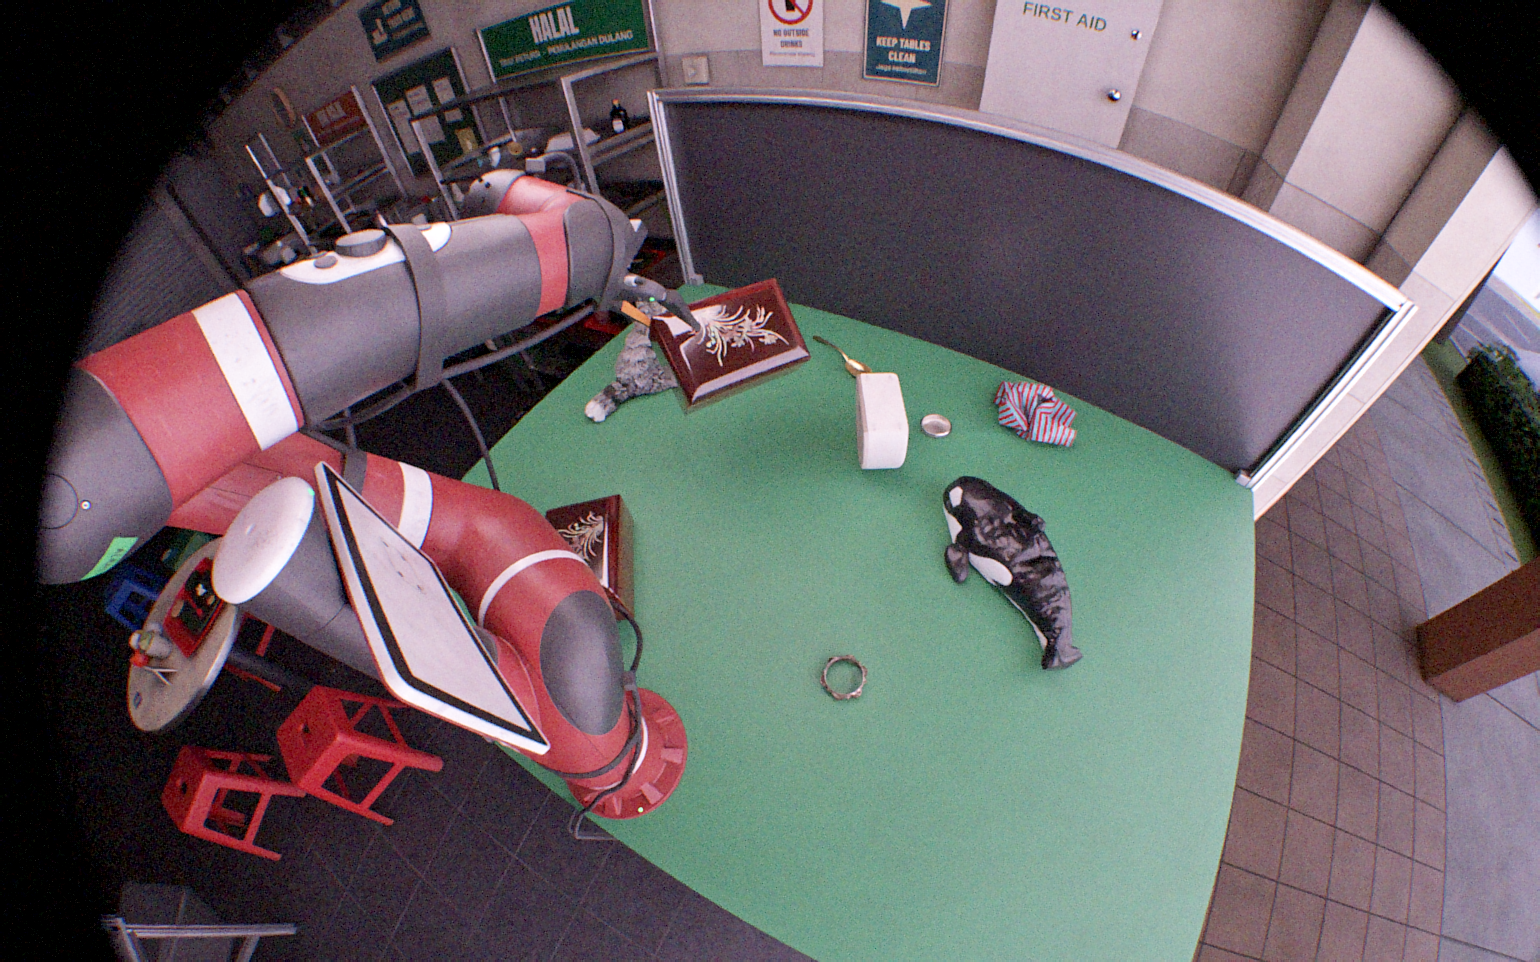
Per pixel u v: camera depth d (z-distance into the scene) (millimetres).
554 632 412
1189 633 823
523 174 318
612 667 451
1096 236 781
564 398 1090
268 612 179
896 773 712
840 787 702
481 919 1273
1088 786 701
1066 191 737
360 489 326
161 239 2041
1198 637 819
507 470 982
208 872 1149
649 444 1010
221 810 1173
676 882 1384
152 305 2259
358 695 1327
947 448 1013
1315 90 489
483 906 1294
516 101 1323
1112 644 812
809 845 663
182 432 122
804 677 779
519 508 486
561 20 987
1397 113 394
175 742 1385
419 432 2312
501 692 328
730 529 908
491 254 240
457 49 1116
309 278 157
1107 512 947
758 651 798
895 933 608
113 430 91
